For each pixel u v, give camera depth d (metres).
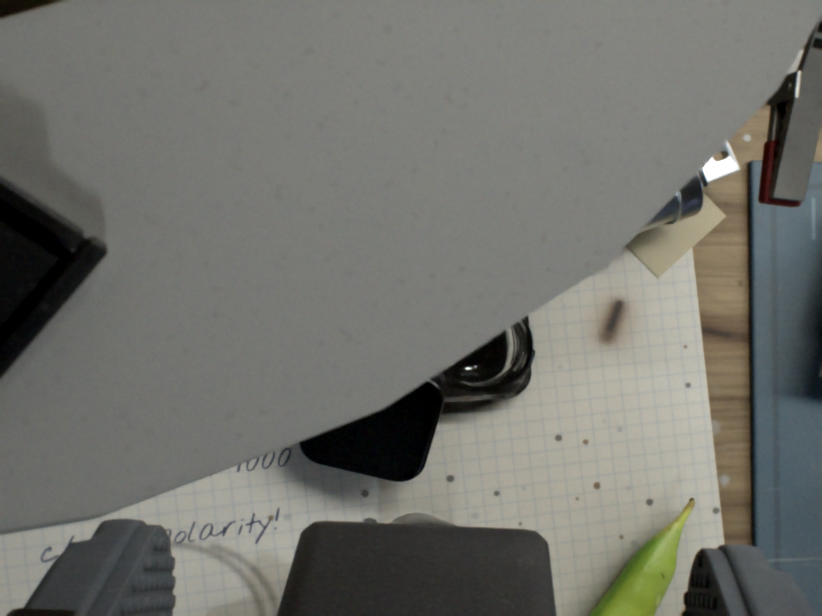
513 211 0.090
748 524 0.459
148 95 0.085
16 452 0.083
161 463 0.085
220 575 0.415
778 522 0.458
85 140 0.084
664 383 0.451
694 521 0.453
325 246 0.087
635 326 0.449
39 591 0.234
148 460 0.084
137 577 0.244
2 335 0.081
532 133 0.091
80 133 0.084
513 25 0.090
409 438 0.406
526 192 0.090
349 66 0.088
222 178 0.086
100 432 0.084
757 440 0.457
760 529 0.456
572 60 0.091
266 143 0.086
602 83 0.092
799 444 0.460
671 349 0.452
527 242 0.090
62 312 0.083
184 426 0.085
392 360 0.088
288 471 0.421
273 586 0.419
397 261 0.088
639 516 0.448
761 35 0.095
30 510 0.083
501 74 0.090
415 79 0.089
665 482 0.451
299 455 0.422
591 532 0.444
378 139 0.088
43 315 0.081
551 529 0.441
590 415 0.445
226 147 0.086
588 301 0.445
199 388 0.085
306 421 0.087
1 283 0.078
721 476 0.457
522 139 0.090
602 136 0.092
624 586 0.436
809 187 0.462
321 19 0.087
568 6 0.091
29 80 0.083
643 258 0.449
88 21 0.084
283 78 0.087
